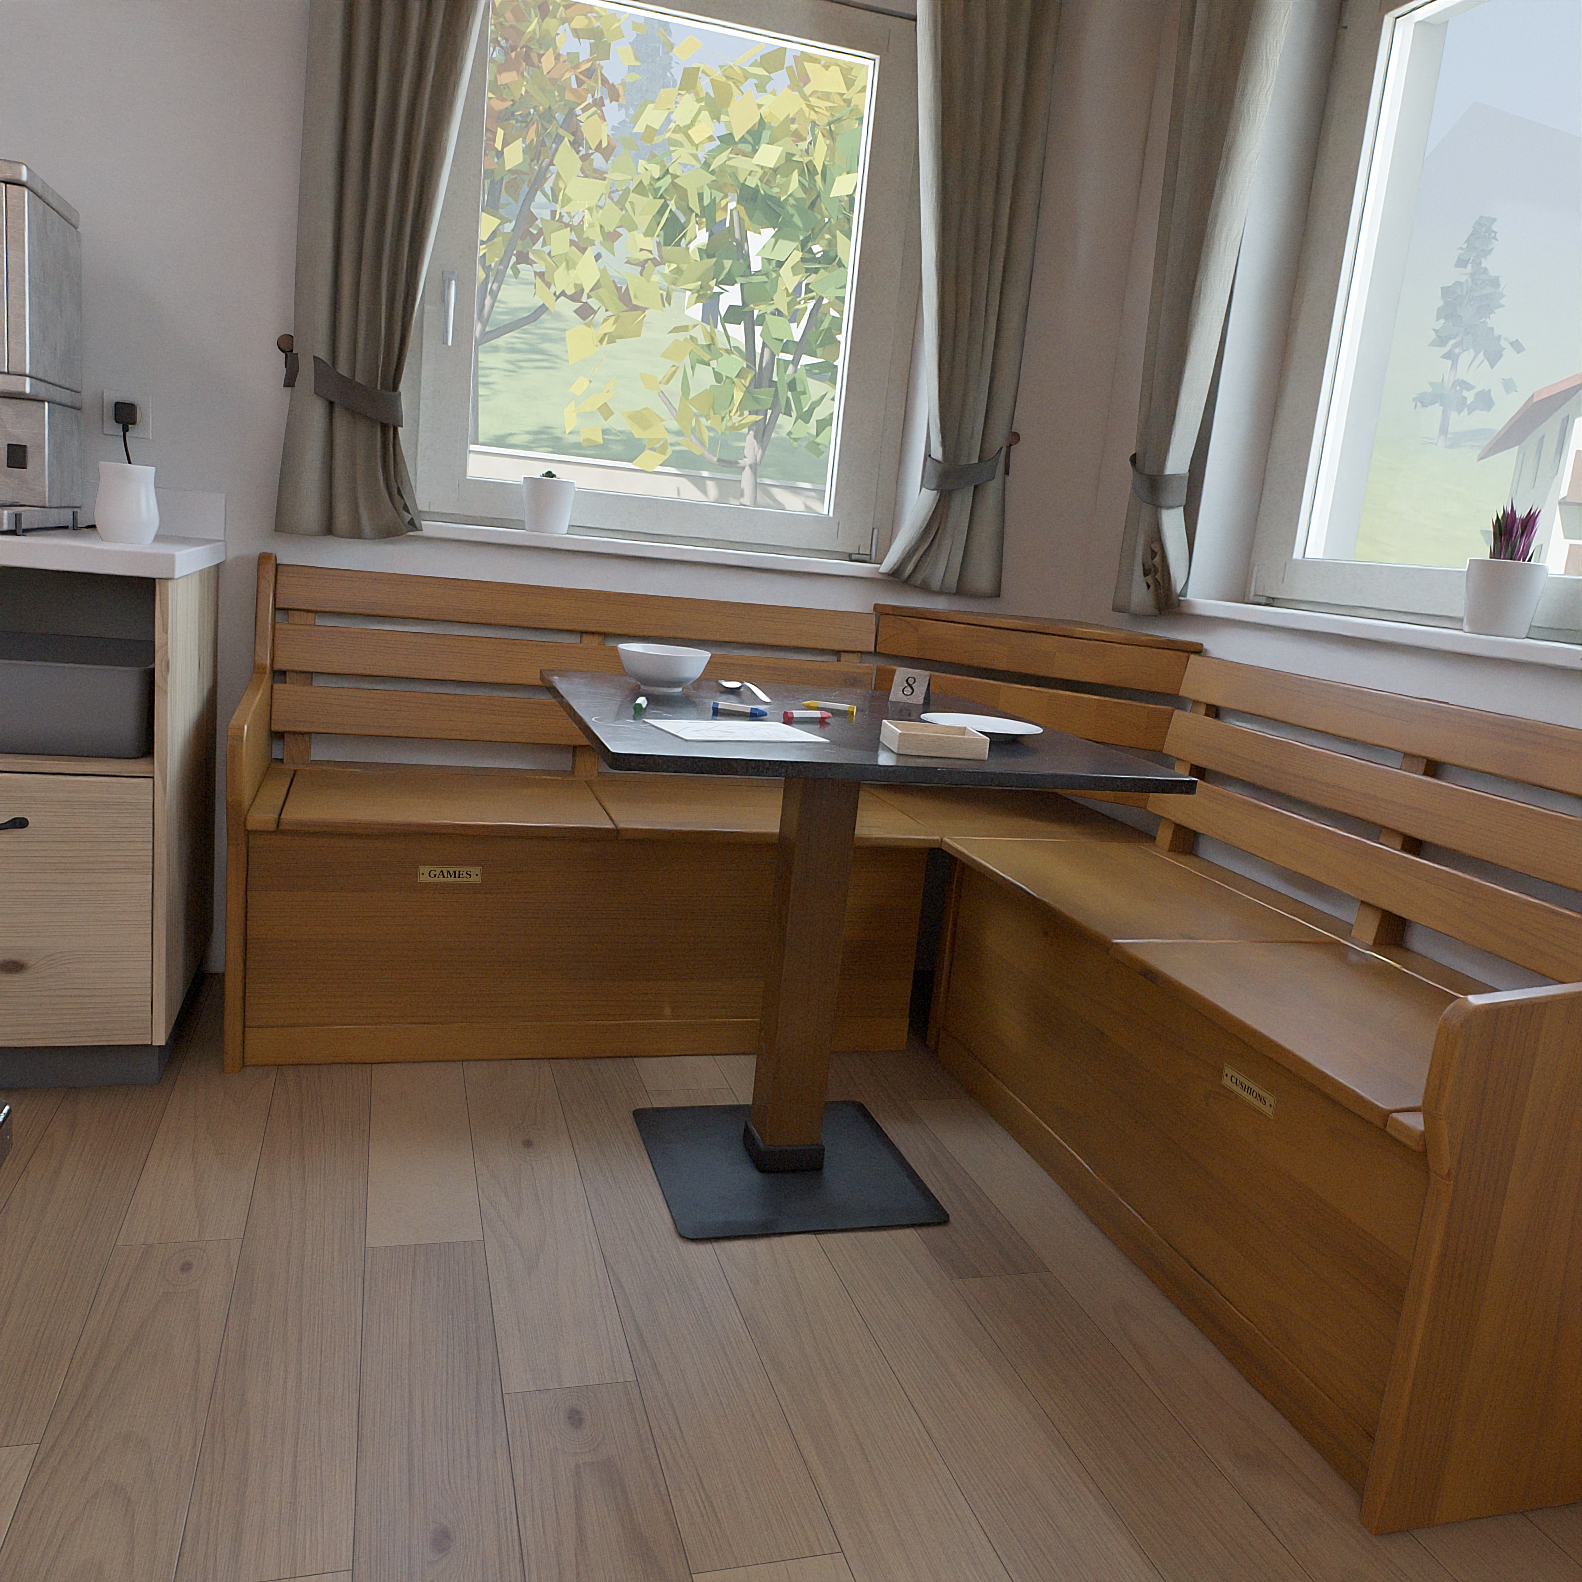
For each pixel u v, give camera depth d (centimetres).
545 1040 245.5
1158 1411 161.1
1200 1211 180.6
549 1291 173.2
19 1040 206.3
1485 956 194.7
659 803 259.3
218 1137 205.1
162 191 240.9
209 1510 130.7
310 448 249.9
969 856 243.1
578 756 278.5
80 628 250.7
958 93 266.5
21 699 200.8
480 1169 203.3
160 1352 153.5
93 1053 216.6
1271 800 242.9
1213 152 247.1
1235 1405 163.8
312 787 242.9
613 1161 210.1
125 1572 122.3
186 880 229.3
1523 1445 146.6
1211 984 178.8
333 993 233.0
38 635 232.4
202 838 247.8
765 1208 197.0
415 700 265.3
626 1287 175.9
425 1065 238.8
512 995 242.6
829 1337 169.4
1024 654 279.3
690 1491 139.8
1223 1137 176.4
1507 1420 145.0
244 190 244.6
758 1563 131.0
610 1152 213.0
